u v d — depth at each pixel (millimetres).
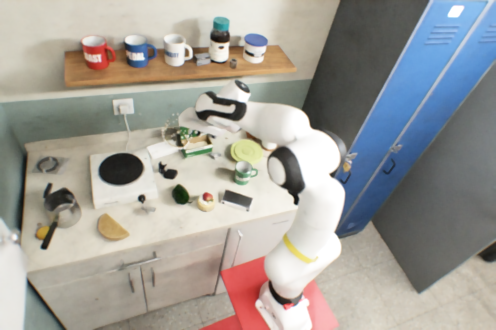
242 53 1439
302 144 799
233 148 1672
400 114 1529
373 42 1347
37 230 1244
